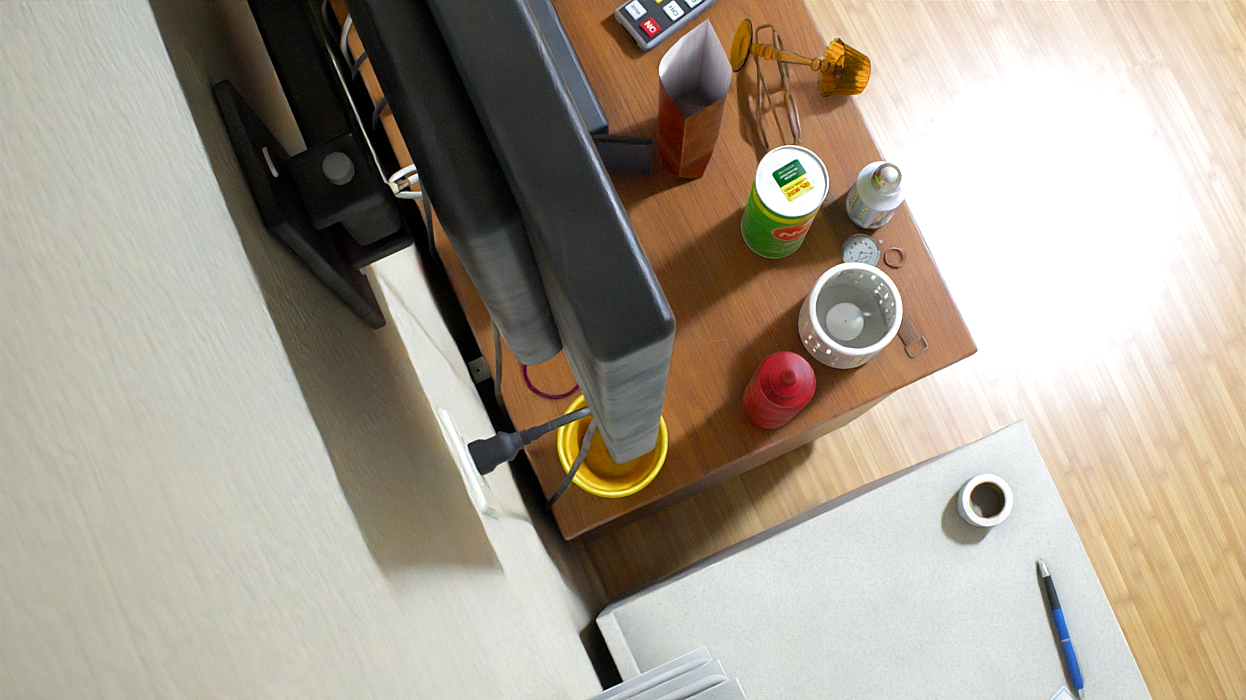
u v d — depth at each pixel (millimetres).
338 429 476
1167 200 2364
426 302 1280
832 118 1494
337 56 1628
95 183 292
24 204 237
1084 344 2329
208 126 476
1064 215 2360
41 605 174
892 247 1471
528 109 420
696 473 1441
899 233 1476
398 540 499
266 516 319
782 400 1282
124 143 335
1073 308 2337
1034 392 2317
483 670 565
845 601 1383
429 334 1133
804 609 1382
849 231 1471
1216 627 2260
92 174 292
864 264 1377
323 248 587
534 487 1817
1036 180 2369
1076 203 2363
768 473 2300
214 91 513
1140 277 2345
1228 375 2320
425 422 785
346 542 401
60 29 315
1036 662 1373
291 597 308
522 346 709
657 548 2283
